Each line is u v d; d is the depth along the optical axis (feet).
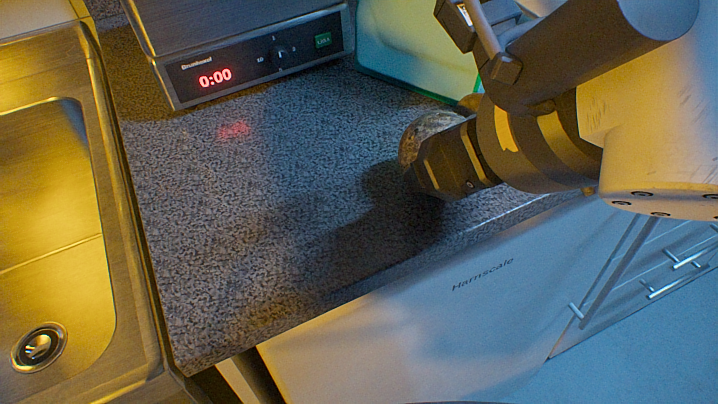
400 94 1.976
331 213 1.592
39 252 3.022
